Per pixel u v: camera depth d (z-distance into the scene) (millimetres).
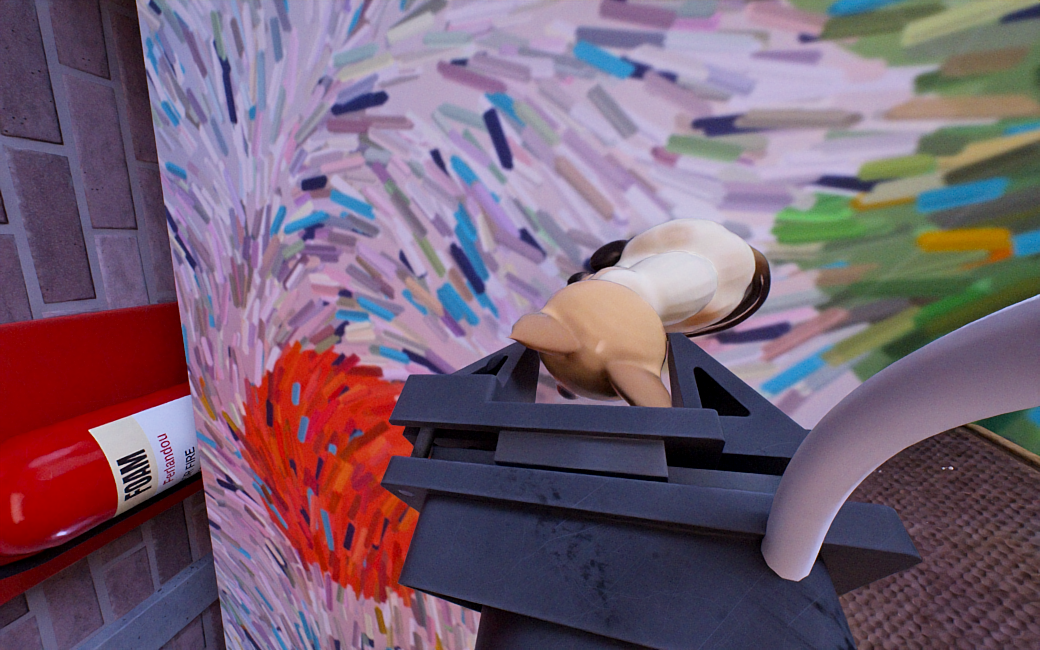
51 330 473
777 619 54
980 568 128
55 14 459
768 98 189
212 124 343
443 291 283
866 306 190
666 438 76
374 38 266
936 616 122
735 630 55
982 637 112
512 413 90
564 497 72
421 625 363
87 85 492
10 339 442
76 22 476
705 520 63
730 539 63
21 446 388
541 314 122
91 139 501
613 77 214
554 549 69
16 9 430
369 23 265
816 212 191
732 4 188
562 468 80
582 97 222
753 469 95
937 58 165
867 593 137
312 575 416
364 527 368
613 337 113
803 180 190
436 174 267
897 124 173
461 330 284
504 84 237
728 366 219
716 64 195
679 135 207
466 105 249
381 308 309
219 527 473
